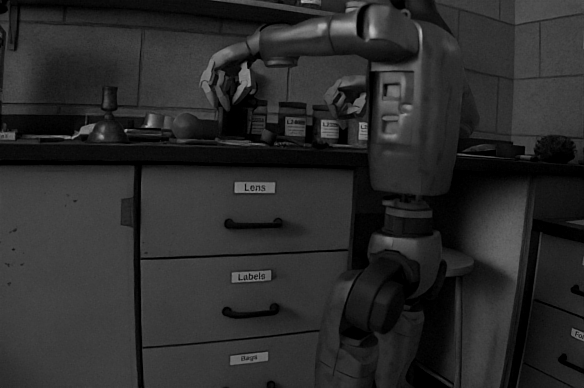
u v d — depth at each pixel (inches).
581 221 53.02
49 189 35.38
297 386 46.03
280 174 42.65
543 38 76.37
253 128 58.59
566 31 71.77
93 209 36.89
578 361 47.84
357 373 32.12
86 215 36.73
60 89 55.69
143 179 38.21
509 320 57.96
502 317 59.08
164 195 39.02
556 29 73.63
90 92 57.16
